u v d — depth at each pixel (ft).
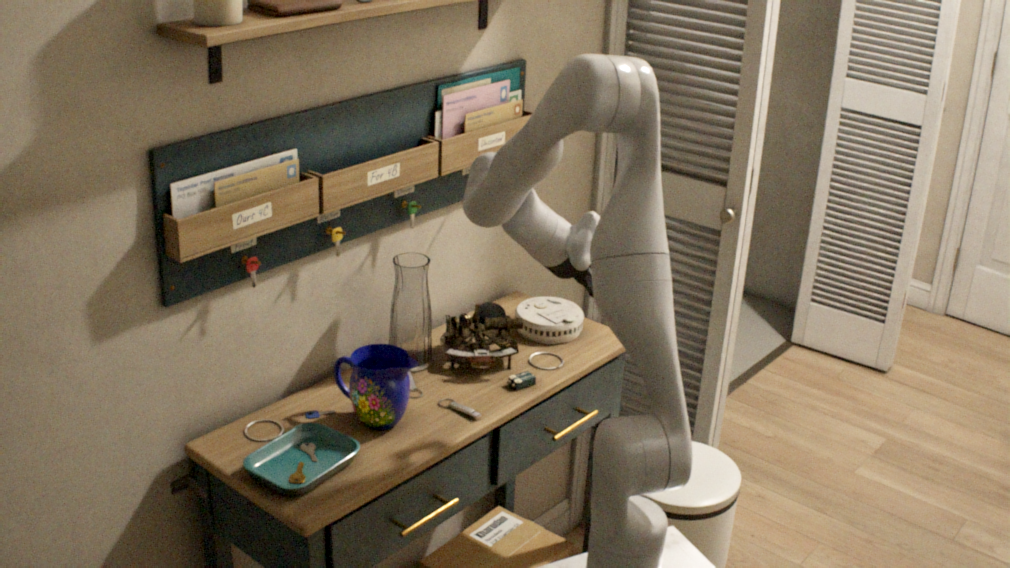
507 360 6.599
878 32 10.935
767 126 13.090
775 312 13.522
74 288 4.840
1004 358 12.606
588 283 5.440
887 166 11.571
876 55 11.032
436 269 6.888
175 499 5.715
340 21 5.098
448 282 7.023
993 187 12.746
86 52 4.522
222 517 5.647
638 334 3.989
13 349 4.664
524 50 6.908
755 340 12.788
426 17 6.126
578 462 9.006
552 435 6.525
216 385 5.721
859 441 10.792
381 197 6.239
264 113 5.429
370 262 6.391
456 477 5.862
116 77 4.684
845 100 11.382
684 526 7.426
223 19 4.689
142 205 5.011
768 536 9.308
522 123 6.842
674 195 7.977
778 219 13.370
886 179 11.465
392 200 6.319
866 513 9.646
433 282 6.904
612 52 7.588
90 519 5.284
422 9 6.080
